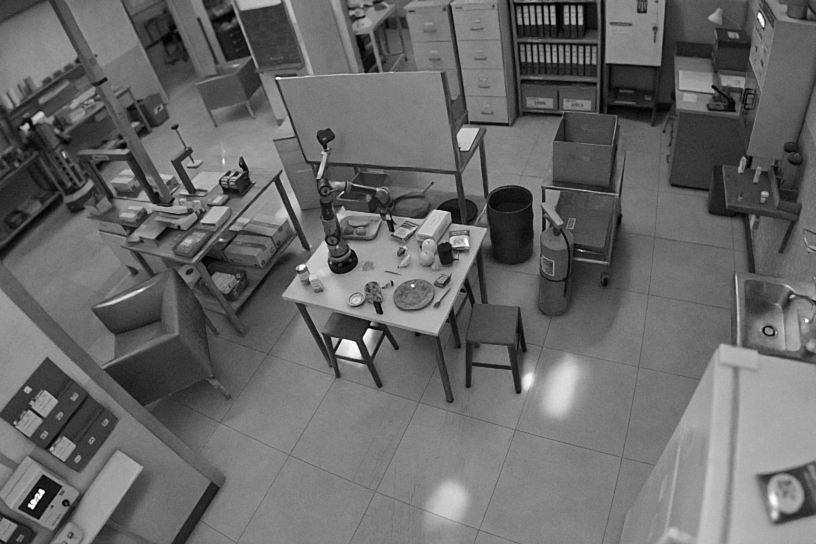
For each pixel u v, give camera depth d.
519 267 3.450
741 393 1.007
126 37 7.177
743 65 3.321
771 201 2.191
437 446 2.625
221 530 2.501
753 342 1.818
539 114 4.952
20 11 5.485
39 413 1.655
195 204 3.369
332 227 2.536
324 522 2.437
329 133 2.671
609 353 2.781
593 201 3.406
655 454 2.280
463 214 3.232
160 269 4.050
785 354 1.613
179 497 2.415
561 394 2.672
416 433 2.711
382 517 2.397
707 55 3.694
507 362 2.913
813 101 1.937
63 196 5.906
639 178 3.864
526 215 3.182
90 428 1.844
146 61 7.646
